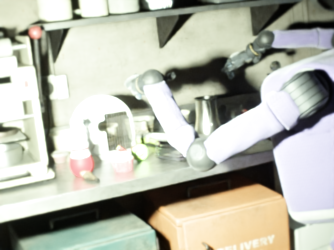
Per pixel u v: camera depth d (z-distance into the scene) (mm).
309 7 2642
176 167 1834
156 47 2389
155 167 1859
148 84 1742
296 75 1502
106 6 2085
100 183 1749
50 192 1710
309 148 1604
